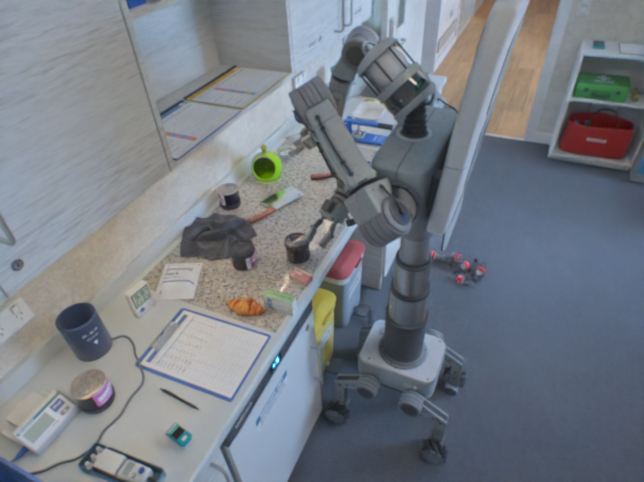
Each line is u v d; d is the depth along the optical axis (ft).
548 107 12.204
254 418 4.413
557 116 12.249
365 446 6.472
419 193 3.734
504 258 9.296
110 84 2.968
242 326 4.447
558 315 8.112
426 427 6.645
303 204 5.981
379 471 6.201
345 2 6.020
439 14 15.875
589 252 9.319
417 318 5.390
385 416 6.803
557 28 10.970
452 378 6.775
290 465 5.911
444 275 9.002
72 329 3.930
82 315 4.258
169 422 3.725
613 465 6.125
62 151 2.768
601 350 7.515
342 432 6.644
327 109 3.651
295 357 5.083
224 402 3.840
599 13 10.502
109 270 4.743
